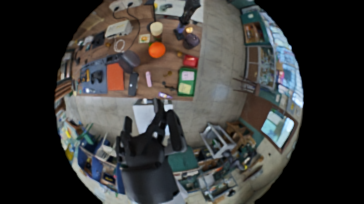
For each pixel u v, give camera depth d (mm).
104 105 1119
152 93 538
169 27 377
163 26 366
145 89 517
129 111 1297
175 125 91
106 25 182
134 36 351
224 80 1453
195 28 405
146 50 418
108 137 1404
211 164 1550
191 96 579
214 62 1270
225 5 595
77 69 219
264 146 879
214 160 1641
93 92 397
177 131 86
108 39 284
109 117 1234
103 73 381
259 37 698
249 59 1197
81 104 873
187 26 391
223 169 1542
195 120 1672
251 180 645
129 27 292
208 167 1560
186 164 1347
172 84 544
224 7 650
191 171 1185
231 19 849
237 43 1157
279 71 473
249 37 925
